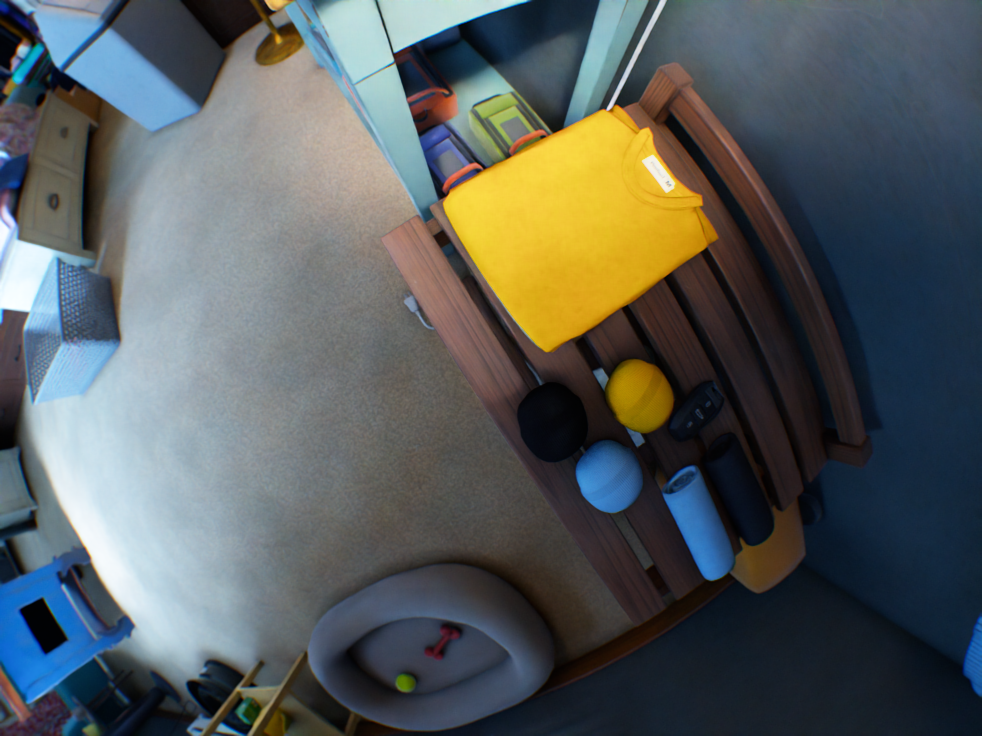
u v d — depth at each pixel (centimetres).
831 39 13.3
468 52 70.7
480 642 75.9
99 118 89.8
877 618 27.4
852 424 28.8
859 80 13.6
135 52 44.7
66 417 83.5
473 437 84.1
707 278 35.2
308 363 84.7
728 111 31.8
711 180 42.5
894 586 24.8
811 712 21.3
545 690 73.2
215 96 88.4
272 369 84.7
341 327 85.1
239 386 84.5
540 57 57.6
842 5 9.4
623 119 32.1
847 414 29.4
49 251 57.9
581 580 82.5
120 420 83.8
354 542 82.9
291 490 83.4
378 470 83.7
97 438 83.4
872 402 30.0
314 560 82.6
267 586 82.0
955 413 14.9
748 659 47.2
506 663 73.3
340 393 84.5
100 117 89.8
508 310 31.1
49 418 83.3
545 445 30.0
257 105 88.0
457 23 23.0
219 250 86.0
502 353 34.9
